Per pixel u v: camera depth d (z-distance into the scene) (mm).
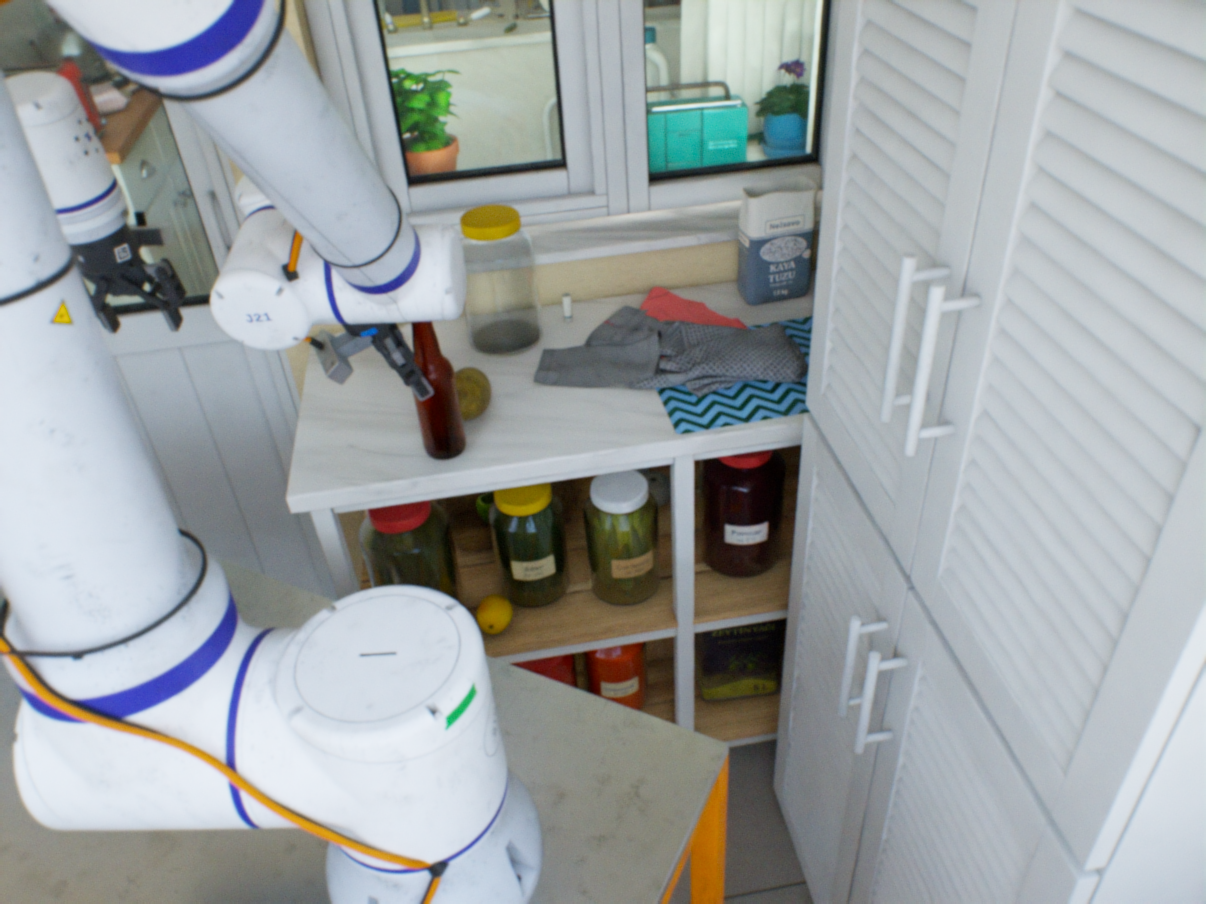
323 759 696
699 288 1713
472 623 758
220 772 704
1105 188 611
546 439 1377
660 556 1734
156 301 1244
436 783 724
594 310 1671
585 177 1702
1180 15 530
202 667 706
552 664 1723
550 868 891
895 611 1055
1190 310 549
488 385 1417
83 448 603
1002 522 798
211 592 720
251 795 708
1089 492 671
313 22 1460
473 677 719
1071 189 655
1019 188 697
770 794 1865
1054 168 657
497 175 1686
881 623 1083
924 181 848
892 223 938
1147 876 765
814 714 1459
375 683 713
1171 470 588
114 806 729
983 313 774
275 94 615
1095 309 641
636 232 1660
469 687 714
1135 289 601
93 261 1169
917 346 914
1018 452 768
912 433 845
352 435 1412
